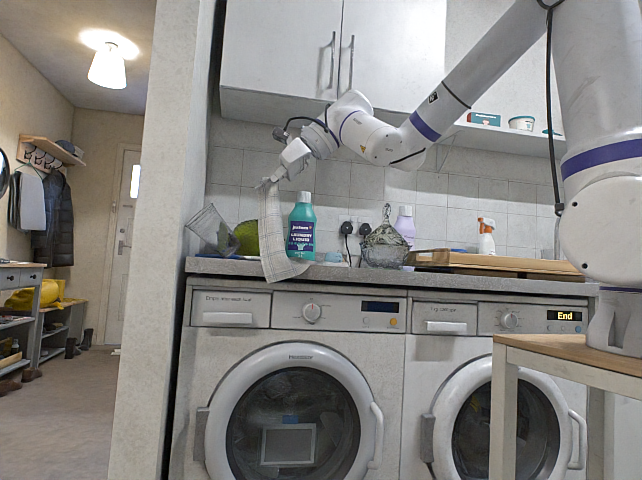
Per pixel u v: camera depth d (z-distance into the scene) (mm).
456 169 1872
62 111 4025
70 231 4025
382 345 1149
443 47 1549
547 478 1180
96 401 2549
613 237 590
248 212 1663
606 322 744
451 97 1021
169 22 1018
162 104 1001
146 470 938
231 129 1679
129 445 935
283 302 1098
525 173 1944
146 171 983
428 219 1820
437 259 1217
